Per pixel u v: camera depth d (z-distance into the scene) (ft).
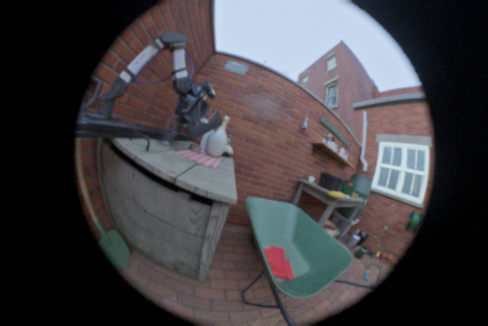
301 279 0.752
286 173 3.815
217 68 2.825
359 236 2.434
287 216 2.828
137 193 0.591
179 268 0.739
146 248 0.565
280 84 3.423
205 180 0.807
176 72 0.812
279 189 3.825
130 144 0.540
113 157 0.436
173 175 0.608
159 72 1.147
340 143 4.517
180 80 0.930
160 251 0.671
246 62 3.024
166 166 0.667
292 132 3.710
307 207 4.338
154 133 1.137
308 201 4.313
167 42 0.387
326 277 0.469
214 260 1.617
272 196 3.792
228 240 2.618
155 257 0.606
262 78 3.245
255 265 1.818
